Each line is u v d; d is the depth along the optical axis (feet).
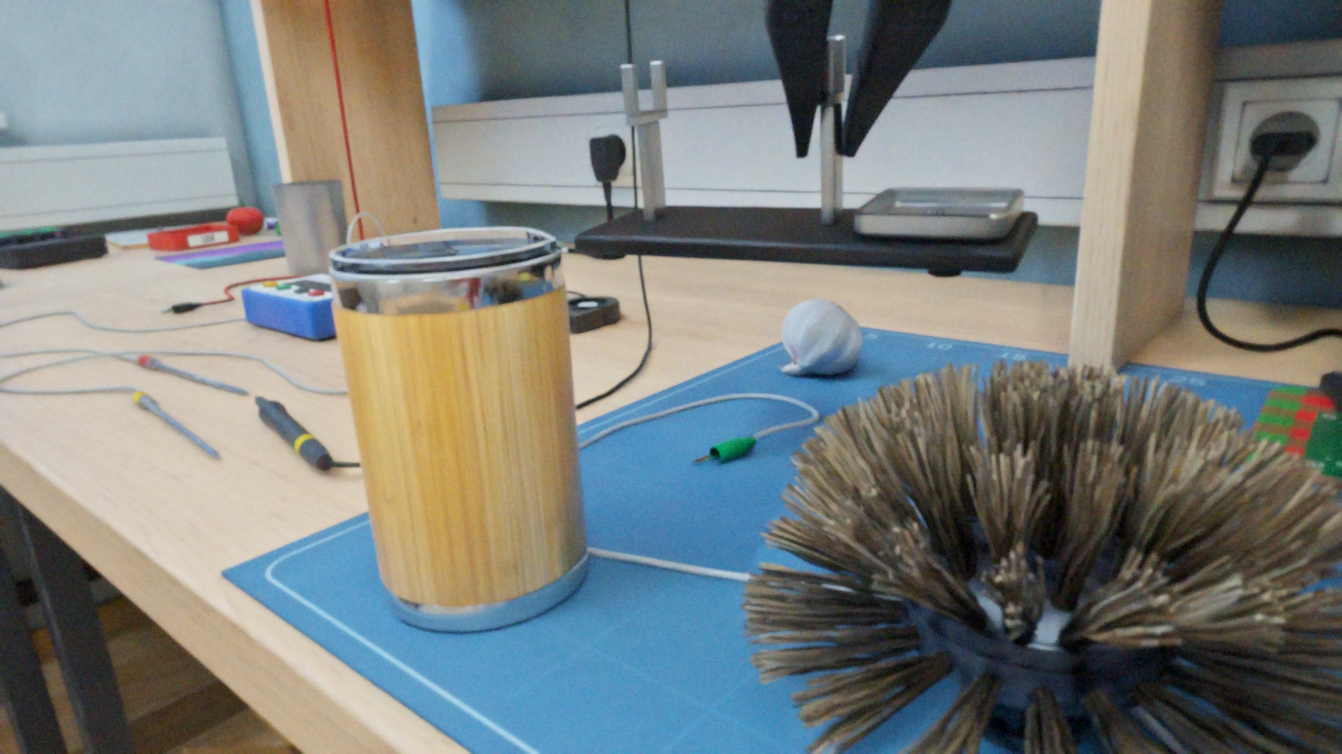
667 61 3.209
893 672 0.649
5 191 4.528
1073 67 2.164
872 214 1.006
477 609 0.899
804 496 0.679
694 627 0.903
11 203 4.555
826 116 1.060
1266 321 1.997
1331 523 0.569
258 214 4.608
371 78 3.705
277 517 1.227
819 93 0.998
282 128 3.448
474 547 0.878
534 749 0.739
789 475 1.266
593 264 3.221
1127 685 0.620
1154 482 0.566
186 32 5.230
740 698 0.791
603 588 0.986
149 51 5.094
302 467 1.405
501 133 3.649
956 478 0.631
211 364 2.068
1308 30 1.990
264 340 2.283
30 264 3.788
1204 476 0.547
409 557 0.892
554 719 0.775
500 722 0.774
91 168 4.808
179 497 1.311
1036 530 0.672
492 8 3.750
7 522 4.916
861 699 0.599
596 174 3.182
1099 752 0.705
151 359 2.035
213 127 5.432
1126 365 1.700
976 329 2.050
